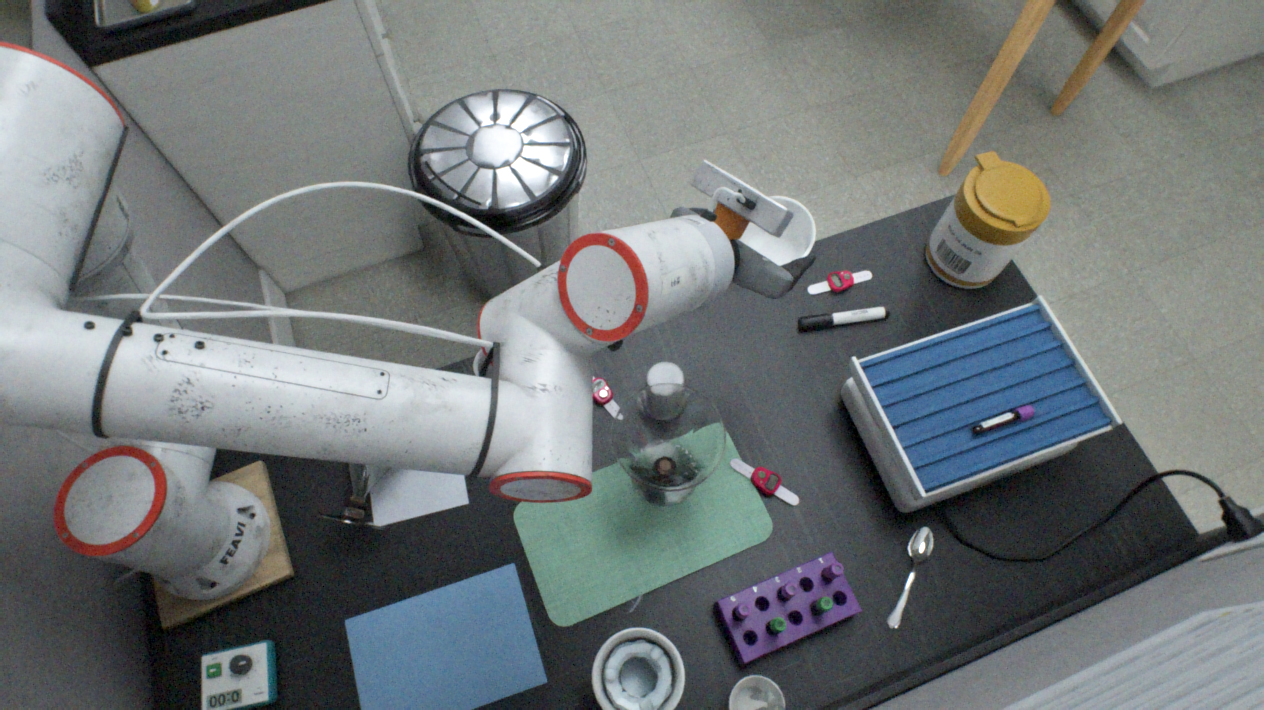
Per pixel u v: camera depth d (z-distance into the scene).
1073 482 0.999
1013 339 0.957
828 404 1.047
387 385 0.519
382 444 0.516
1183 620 0.544
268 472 1.007
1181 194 2.317
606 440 1.026
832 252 1.152
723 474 1.001
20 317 0.437
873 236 1.164
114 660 0.888
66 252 0.482
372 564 0.956
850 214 2.283
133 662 0.923
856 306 1.112
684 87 2.500
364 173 1.882
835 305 1.113
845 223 2.269
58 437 0.931
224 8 1.397
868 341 1.088
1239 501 1.906
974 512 0.982
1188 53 2.380
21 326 0.435
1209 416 2.005
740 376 1.065
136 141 1.497
